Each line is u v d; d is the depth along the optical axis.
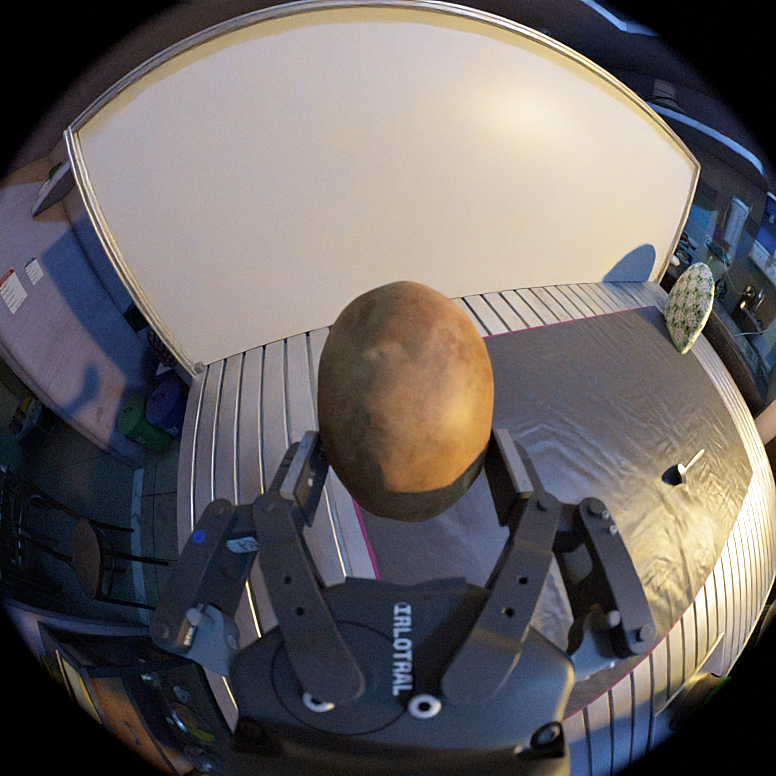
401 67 0.159
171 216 0.240
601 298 0.559
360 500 0.100
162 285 0.318
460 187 0.346
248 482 0.345
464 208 0.381
